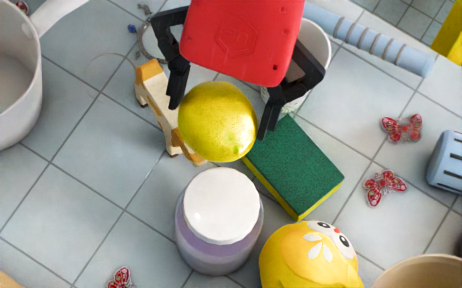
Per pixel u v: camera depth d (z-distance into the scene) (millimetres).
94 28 1228
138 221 1162
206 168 1180
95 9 1235
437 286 1100
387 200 1170
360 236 1158
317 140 1190
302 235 1054
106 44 1223
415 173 1180
